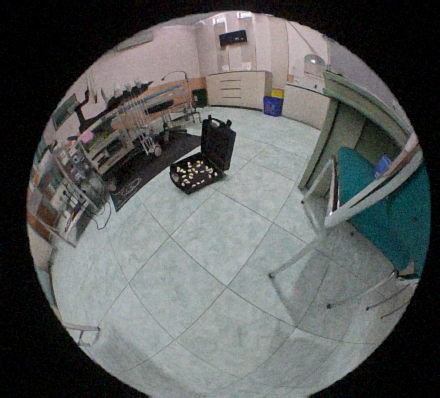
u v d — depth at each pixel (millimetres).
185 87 2068
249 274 506
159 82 1482
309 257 517
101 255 545
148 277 499
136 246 594
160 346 284
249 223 645
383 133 153
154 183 876
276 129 1360
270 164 910
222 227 641
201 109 2393
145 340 288
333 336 235
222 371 218
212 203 729
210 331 364
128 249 582
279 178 819
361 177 181
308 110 1367
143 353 222
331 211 210
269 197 731
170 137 1390
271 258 538
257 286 474
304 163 923
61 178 661
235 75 1468
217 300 448
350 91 126
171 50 806
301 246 554
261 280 487
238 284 485
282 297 433
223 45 900
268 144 1100
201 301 446
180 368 208
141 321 355
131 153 870
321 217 632
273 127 1402
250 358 267
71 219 544
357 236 528
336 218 165
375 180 73
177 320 388
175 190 810
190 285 487
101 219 720
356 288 356
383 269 331
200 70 1862
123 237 626
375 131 192
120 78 673
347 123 291
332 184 256
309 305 386
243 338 339
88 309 268
